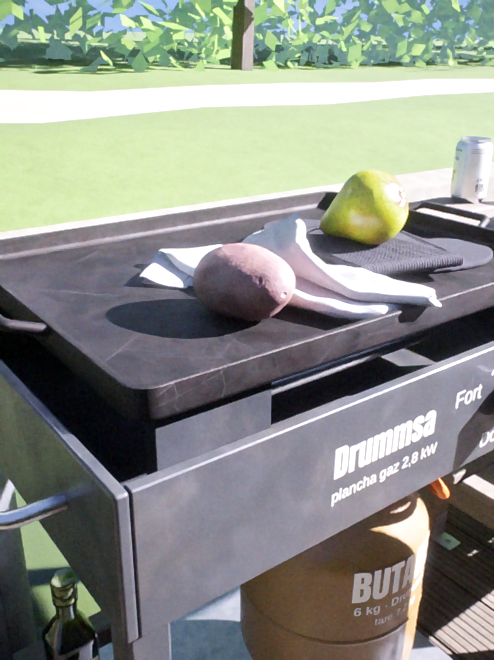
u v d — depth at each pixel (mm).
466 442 583
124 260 740
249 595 917
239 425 497
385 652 885
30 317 548
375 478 516
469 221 1133
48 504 436
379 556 821
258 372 475
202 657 1074
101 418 642
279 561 477
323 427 458
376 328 538
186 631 1121
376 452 505
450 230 845
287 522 468
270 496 448
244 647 1093
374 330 537
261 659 928
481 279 694
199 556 425
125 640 411
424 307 568
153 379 480
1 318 510
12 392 490
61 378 717
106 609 425
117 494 372
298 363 496
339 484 490
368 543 821
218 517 424
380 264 647
